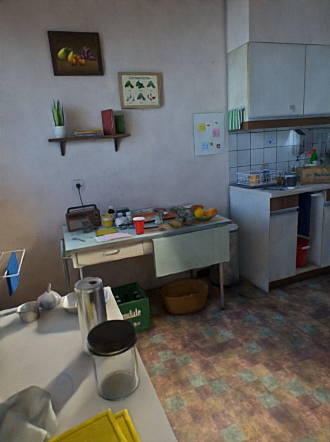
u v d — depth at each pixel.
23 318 0.762
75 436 0.445
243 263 2.845
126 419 0.470
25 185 2.252
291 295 2.499
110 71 2.301
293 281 2.698
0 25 2.004
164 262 2.018
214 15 2.497
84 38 2.177
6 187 2.210
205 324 2.195
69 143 2.301
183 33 2.437
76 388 0.542
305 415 1.426
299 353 1.832
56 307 0.832
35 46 2.097
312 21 2.469
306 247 2.650
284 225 2.464
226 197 2.893
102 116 2.313
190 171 2.704
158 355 1.910
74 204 2.405
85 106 2.288
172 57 2.444
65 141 2.288
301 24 2.439
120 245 1.947
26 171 2.235
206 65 2.559
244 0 2.284
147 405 0.496
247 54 2.346
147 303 2.132
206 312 2.347
